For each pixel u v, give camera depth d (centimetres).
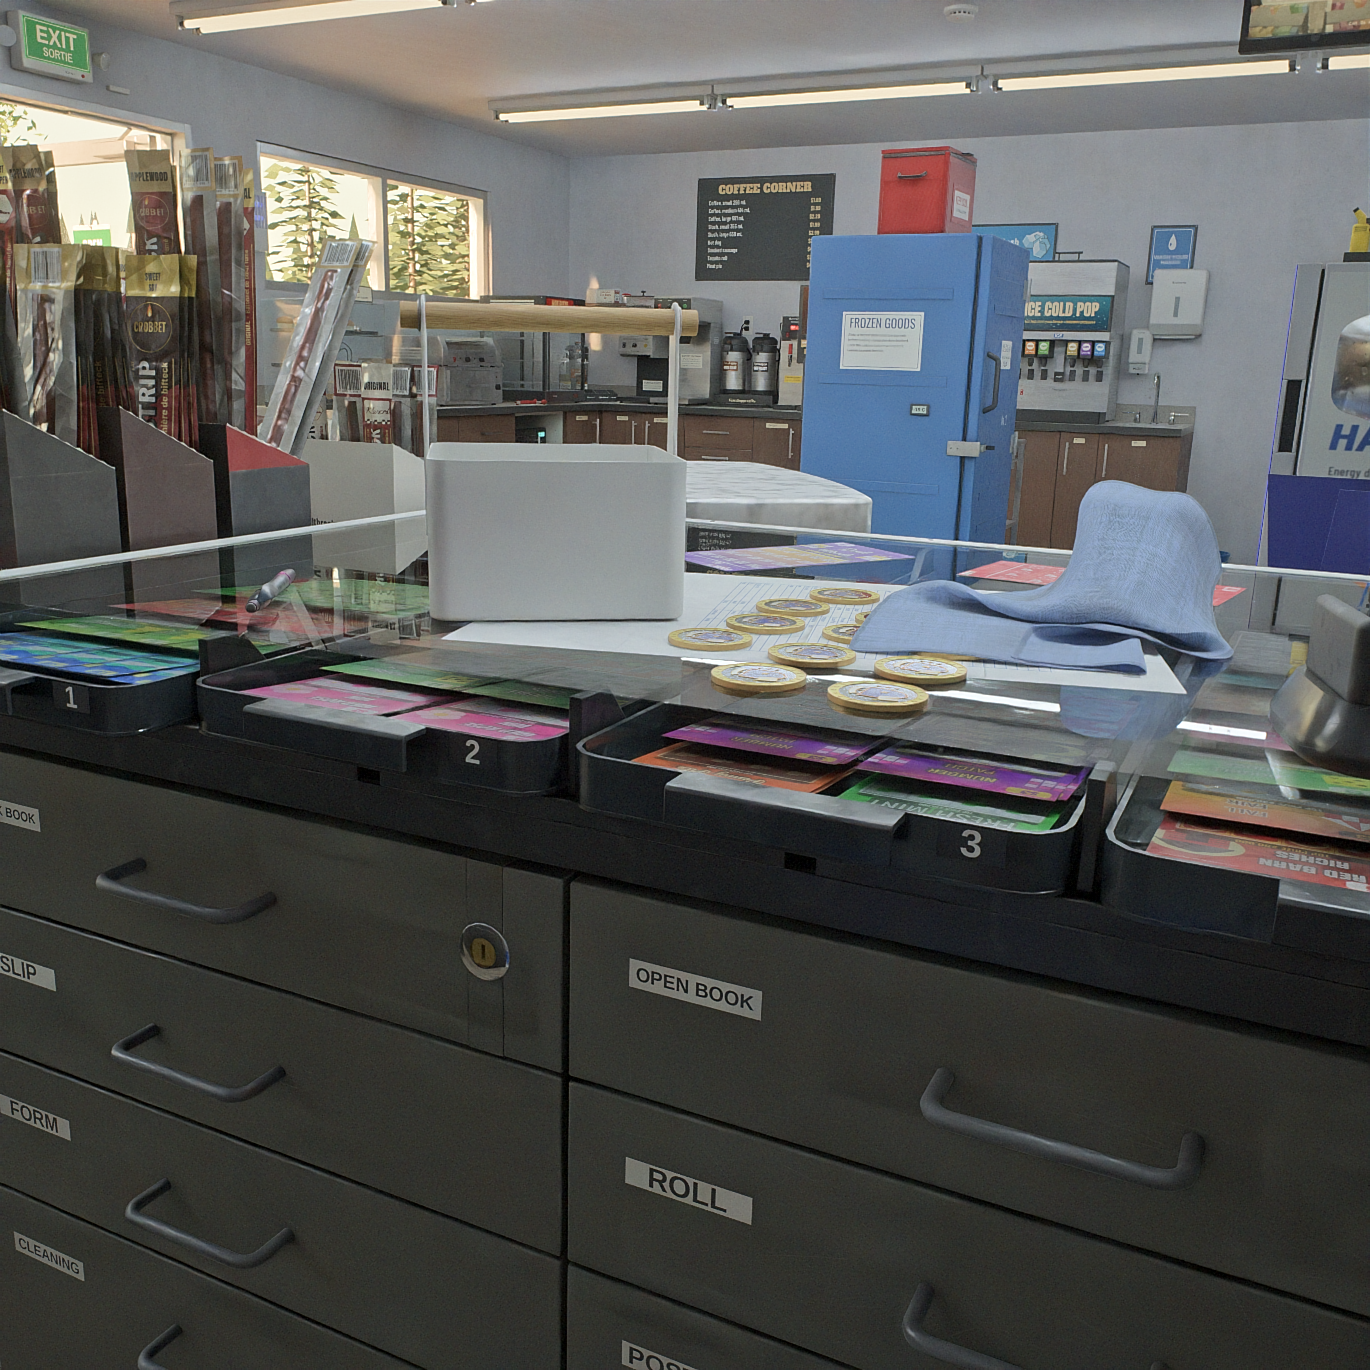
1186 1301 57.8
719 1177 67.9
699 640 76.4
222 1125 85.0
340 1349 84.3
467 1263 77.5
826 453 481.2
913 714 79.6
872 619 83.4
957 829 56.1
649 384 831.1
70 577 98.9
